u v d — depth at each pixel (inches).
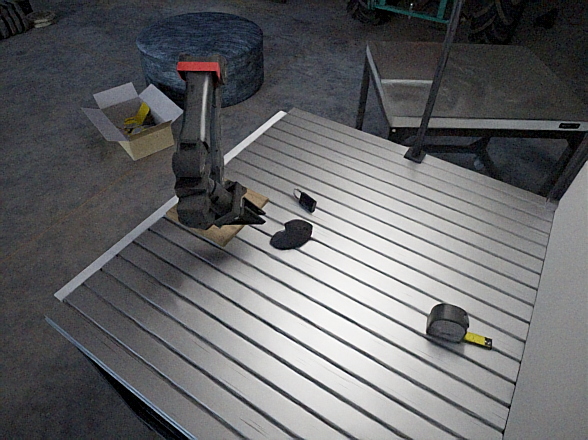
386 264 39.33
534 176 101.42
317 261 40.04
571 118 63.67
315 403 29.93
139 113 113.27
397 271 38.75
